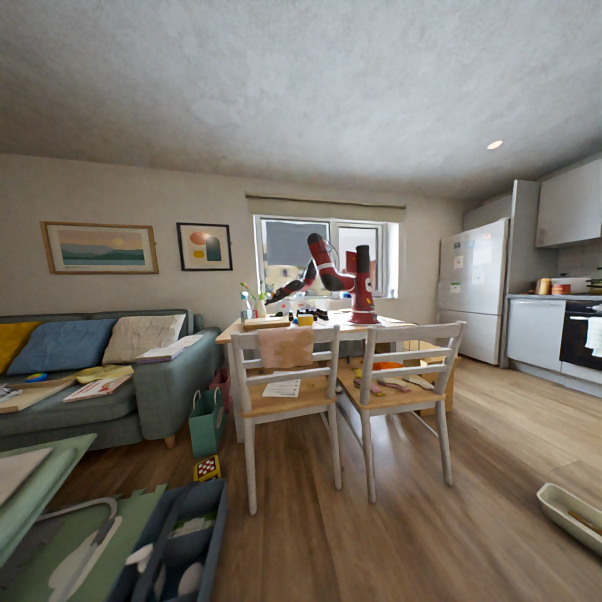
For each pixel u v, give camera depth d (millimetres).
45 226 1256
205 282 1522
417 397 645
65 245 1294
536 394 1159
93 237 1323
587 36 699
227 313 1584
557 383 1281
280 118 999
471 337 1704
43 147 1151
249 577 448
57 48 694
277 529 536
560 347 1194
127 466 745
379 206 1764
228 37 676
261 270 1771
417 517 556
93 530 540
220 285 1549
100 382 804
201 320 1458
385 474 686
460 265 1757
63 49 697
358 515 564
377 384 739
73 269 1317
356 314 992
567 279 1275
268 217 1735
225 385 1034
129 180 1344
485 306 1576
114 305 1403
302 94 879
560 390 1196
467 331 1735
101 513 581
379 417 990
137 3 591
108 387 759
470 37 693
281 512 577
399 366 895
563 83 861
